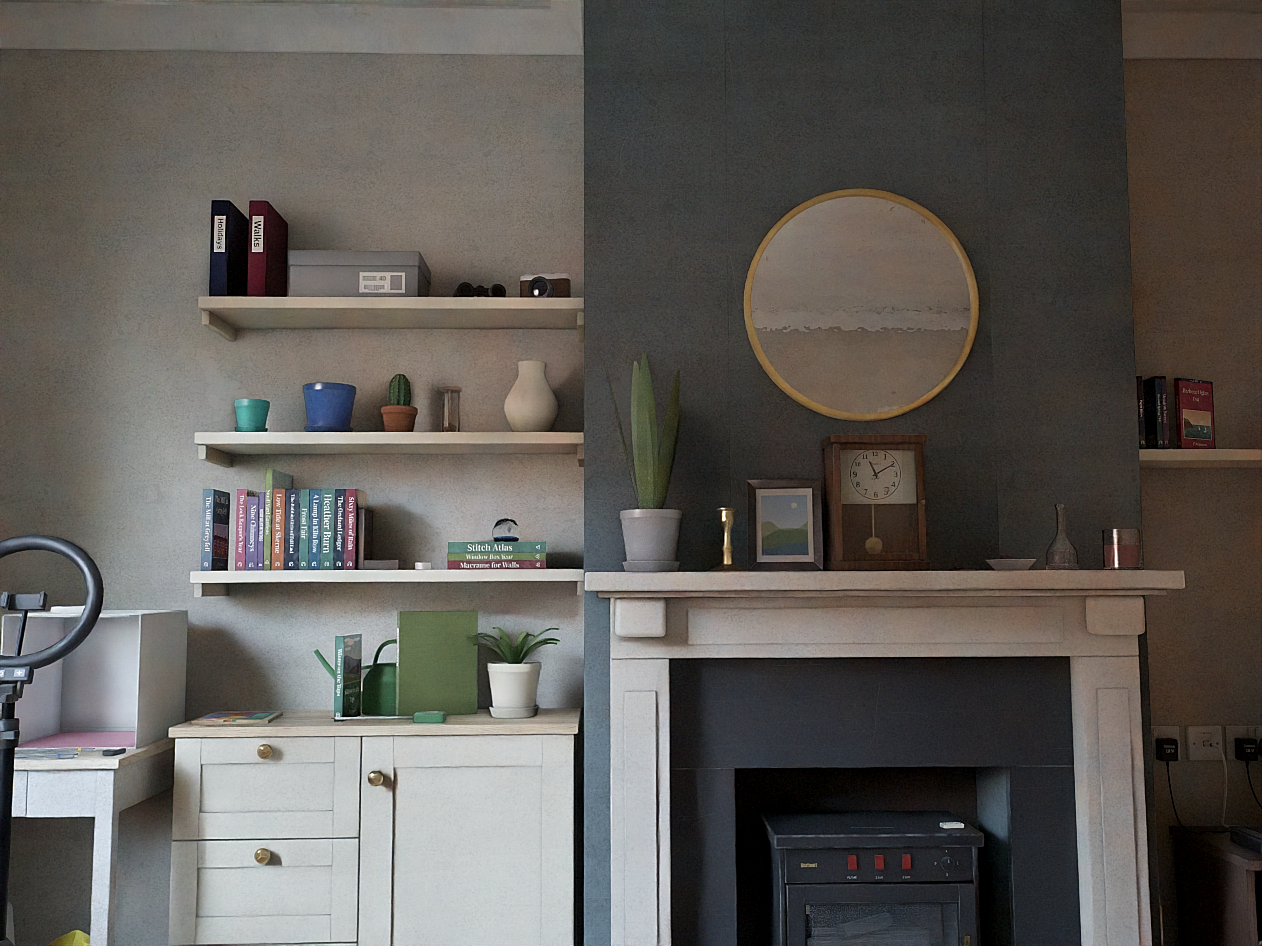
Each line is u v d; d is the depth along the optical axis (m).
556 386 3.113
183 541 3.049
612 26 2.842
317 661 3.032
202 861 2.645
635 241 2.796
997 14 2.871
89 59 3.156
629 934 2.564
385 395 3.098
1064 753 2.696
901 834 2.614
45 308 3.093
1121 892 2.602
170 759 2.816
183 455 3.069
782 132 2.830
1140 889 2.609
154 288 3.106
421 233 3.139
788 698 2.689
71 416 3.070
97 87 3.150
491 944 2.654
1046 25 2.872
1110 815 2.616
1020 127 2.848
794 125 2.832
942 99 2.849
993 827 2.796
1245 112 3.234
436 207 3.147
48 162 3.128
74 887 2.966
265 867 2.655
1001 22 2.870
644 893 2.573
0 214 3.112
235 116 3.154
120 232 3.117
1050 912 2.663
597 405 2.758
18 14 3.106
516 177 3.160
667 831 2.592
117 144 3.138
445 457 3.088
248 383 3.091
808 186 2.820
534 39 3.174
